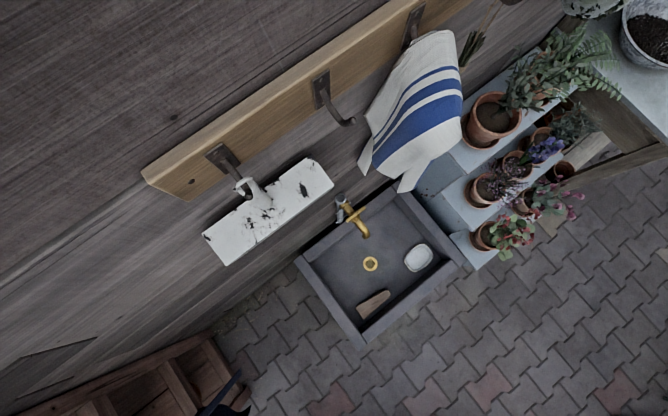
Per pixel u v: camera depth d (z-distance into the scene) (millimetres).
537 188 1331
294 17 265
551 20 942
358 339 1294
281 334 1684
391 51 383
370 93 497
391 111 437
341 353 1661
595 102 1088
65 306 419
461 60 509
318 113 436
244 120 302
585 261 1746
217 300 1147
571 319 1686
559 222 1790
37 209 255
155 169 290
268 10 241
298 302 1711
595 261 1746
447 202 1250
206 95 273
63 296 393
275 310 1702
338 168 749
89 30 174
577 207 1806
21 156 209
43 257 306
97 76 198
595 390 1619
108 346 721
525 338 1668
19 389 568
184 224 449
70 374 707
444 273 1345
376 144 516
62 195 260
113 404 1178
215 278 844
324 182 488
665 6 1000
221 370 1551
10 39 155
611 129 1100
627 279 1726
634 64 1002
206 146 297
